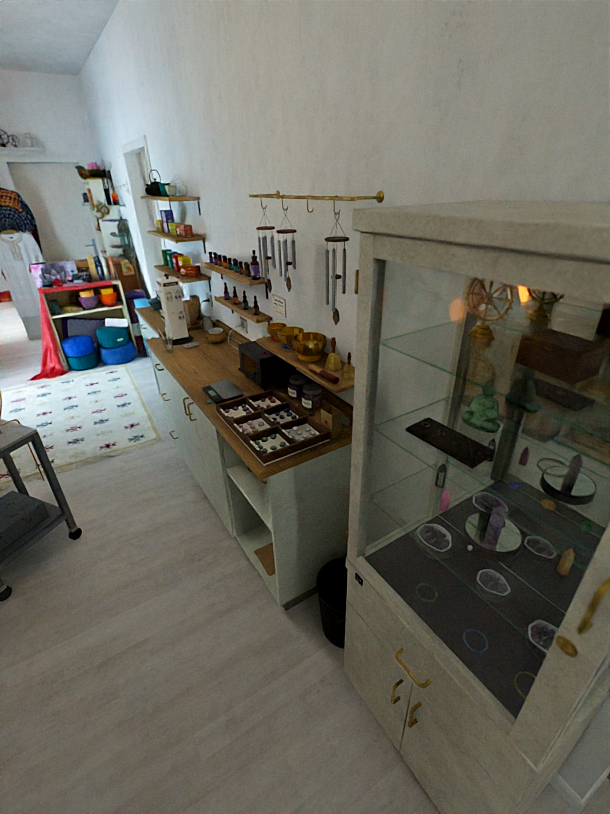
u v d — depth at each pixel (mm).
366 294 863
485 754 969
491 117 943
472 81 957
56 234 5379
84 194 4848
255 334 2457
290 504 1625
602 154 788
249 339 2559
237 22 1701
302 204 1672
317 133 1471
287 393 1988
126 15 2799
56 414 3692
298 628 1873
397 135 1179
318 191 1560
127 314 4657
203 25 1947
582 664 666
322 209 1570
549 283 542
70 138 4907
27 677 1715
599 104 770
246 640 1830
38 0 2800
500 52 889
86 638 1857
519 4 834
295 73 1481
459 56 966
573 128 816
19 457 3115
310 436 1638
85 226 5513
